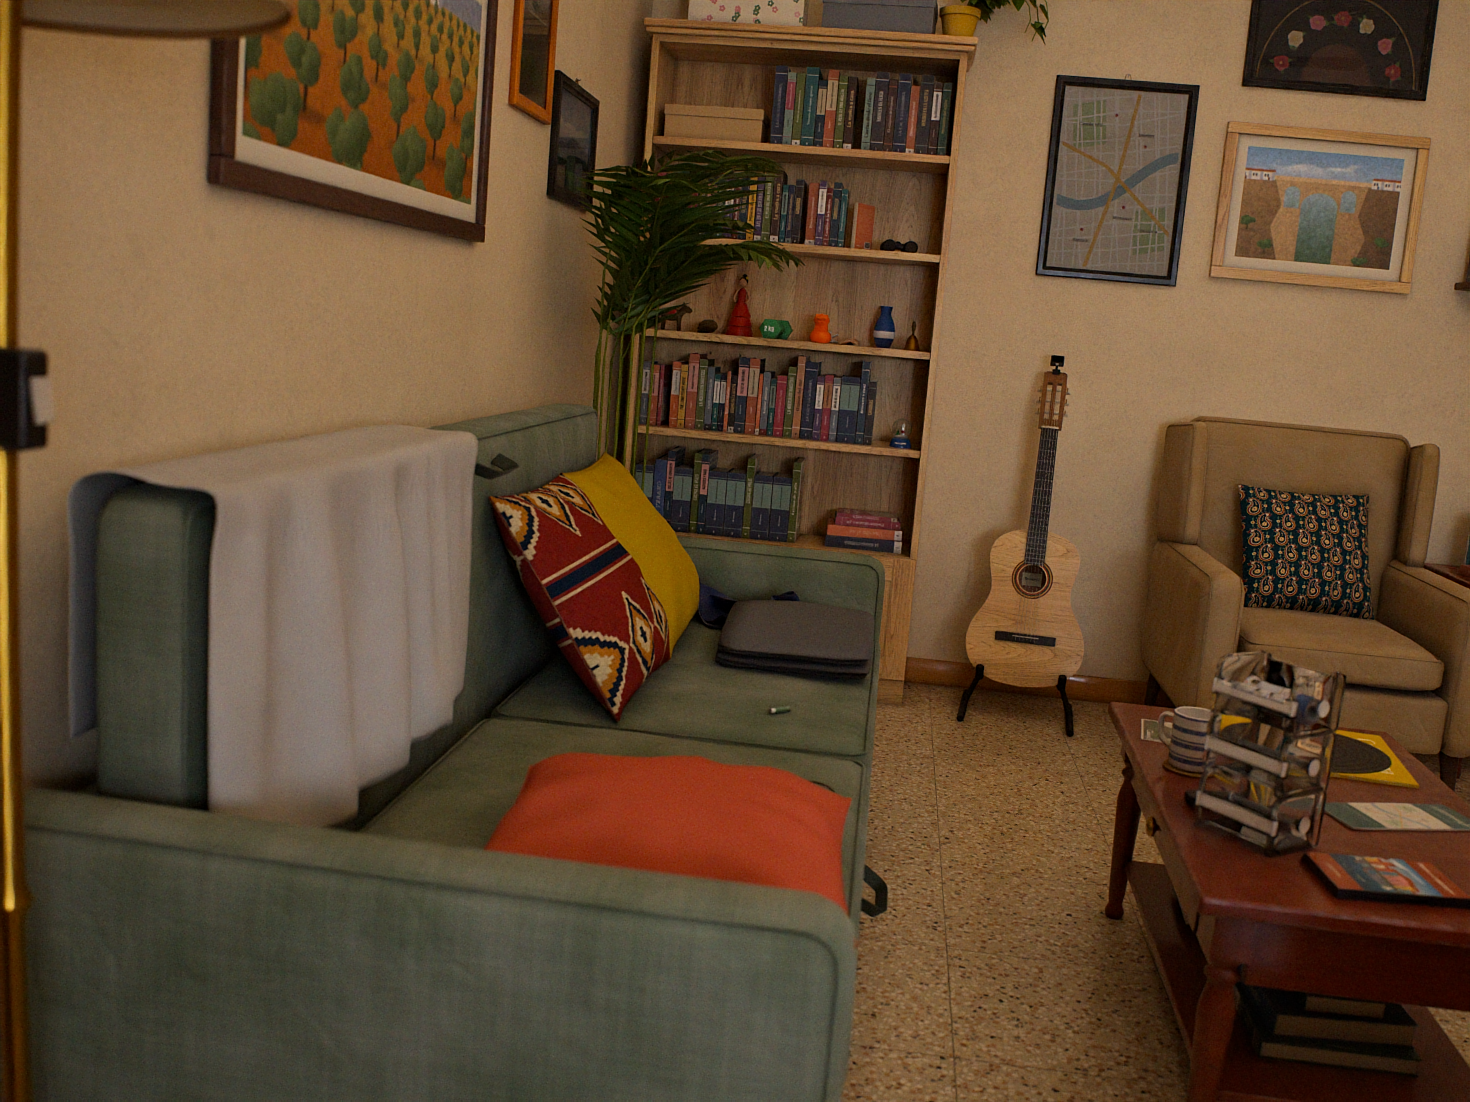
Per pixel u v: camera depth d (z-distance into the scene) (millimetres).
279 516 1492
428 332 2552
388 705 1781
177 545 1346
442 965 1242
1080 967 2491
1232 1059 1944
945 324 4303
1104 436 4297
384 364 2349
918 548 4425
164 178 1590
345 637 1603
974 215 4239
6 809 1022
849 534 4198
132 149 1516
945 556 4419
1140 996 2392
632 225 3360
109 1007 1295
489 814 1817
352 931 1247
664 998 1220
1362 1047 1947
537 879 1249
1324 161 4074
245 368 1845
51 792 1340
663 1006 1222
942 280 3985
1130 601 4368
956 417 4344
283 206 1905
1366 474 4024
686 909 1226
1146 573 4348
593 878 1254
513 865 1267
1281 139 4079
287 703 1544
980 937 2588
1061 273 4217
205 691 1400
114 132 1477
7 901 1031
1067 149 4167
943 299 3994
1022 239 4232
